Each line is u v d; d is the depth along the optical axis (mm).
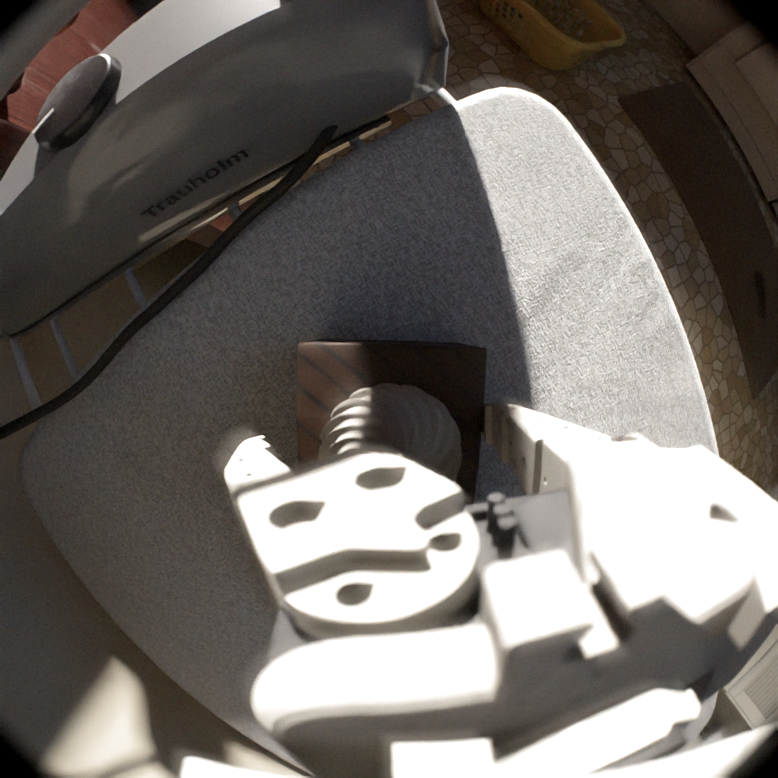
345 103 120
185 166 112
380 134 937
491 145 135
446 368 107
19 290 117
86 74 69
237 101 98
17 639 109
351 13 82
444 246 141
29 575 152
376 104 129
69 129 74
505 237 141
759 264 950
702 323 999
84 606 183
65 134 74
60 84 69
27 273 112
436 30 97
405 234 141
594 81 882
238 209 159
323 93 109
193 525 159
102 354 139
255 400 150
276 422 151
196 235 421
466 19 857
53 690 107
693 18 576
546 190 137
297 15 78
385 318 146
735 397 1034
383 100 128
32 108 113
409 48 102
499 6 800
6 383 208
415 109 923
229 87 91
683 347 146
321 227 141
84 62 68
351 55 98
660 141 902
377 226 141
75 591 184
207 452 154
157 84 80
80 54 169
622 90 881
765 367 1010
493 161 136
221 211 151
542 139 134
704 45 691
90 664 152
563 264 142
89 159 87
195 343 147
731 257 954
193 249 828
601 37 712
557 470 71
